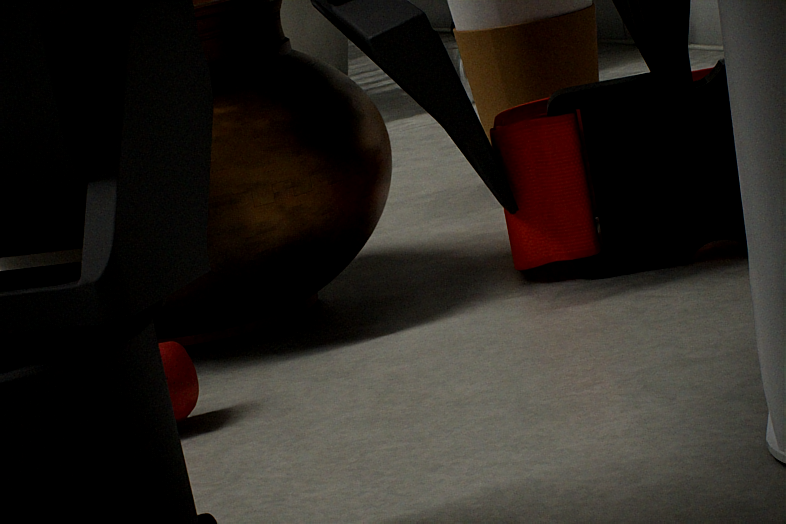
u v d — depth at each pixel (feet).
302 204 2.088
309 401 1.875
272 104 2.103
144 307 1.232
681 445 1.532
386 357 1.983
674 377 1.716
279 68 2.163
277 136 2.081
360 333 2.106
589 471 1.514
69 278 1.327
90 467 1.247
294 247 2.104
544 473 1.530
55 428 1.233
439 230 2.586
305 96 2.135
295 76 2.159
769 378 1.430
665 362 1.768
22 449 1.228
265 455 1.727
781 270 1.385
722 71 2.075
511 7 2.640
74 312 1.214
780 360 1.408
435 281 2.286
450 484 1.549
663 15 2.099
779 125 1.357
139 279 1.230
